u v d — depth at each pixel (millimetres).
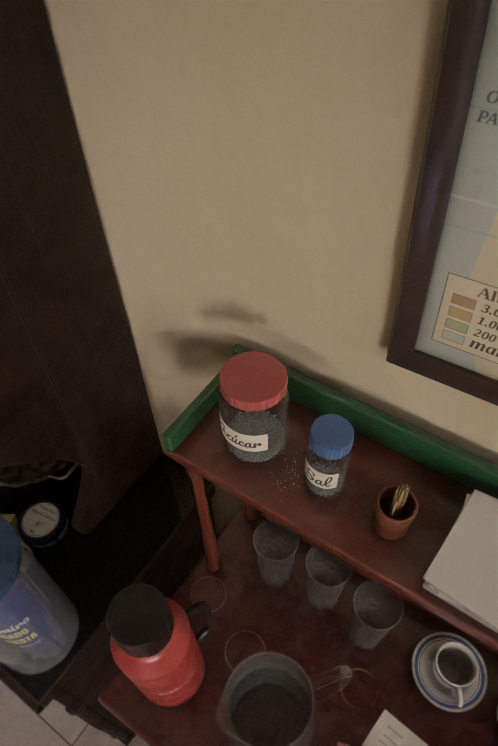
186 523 1005
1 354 634
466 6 305
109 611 591
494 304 437
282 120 452
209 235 601
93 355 779
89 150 622
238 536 946
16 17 480
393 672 796
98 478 926
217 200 558
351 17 366
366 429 618
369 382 609
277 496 585
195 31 442
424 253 435
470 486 578
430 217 411
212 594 882
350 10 364
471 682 731
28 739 1423
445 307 467
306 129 445
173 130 529
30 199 579
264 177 503
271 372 548
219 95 471
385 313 529
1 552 656
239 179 522
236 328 688
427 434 576
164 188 592
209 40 440
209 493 1041
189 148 533
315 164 462
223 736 750
